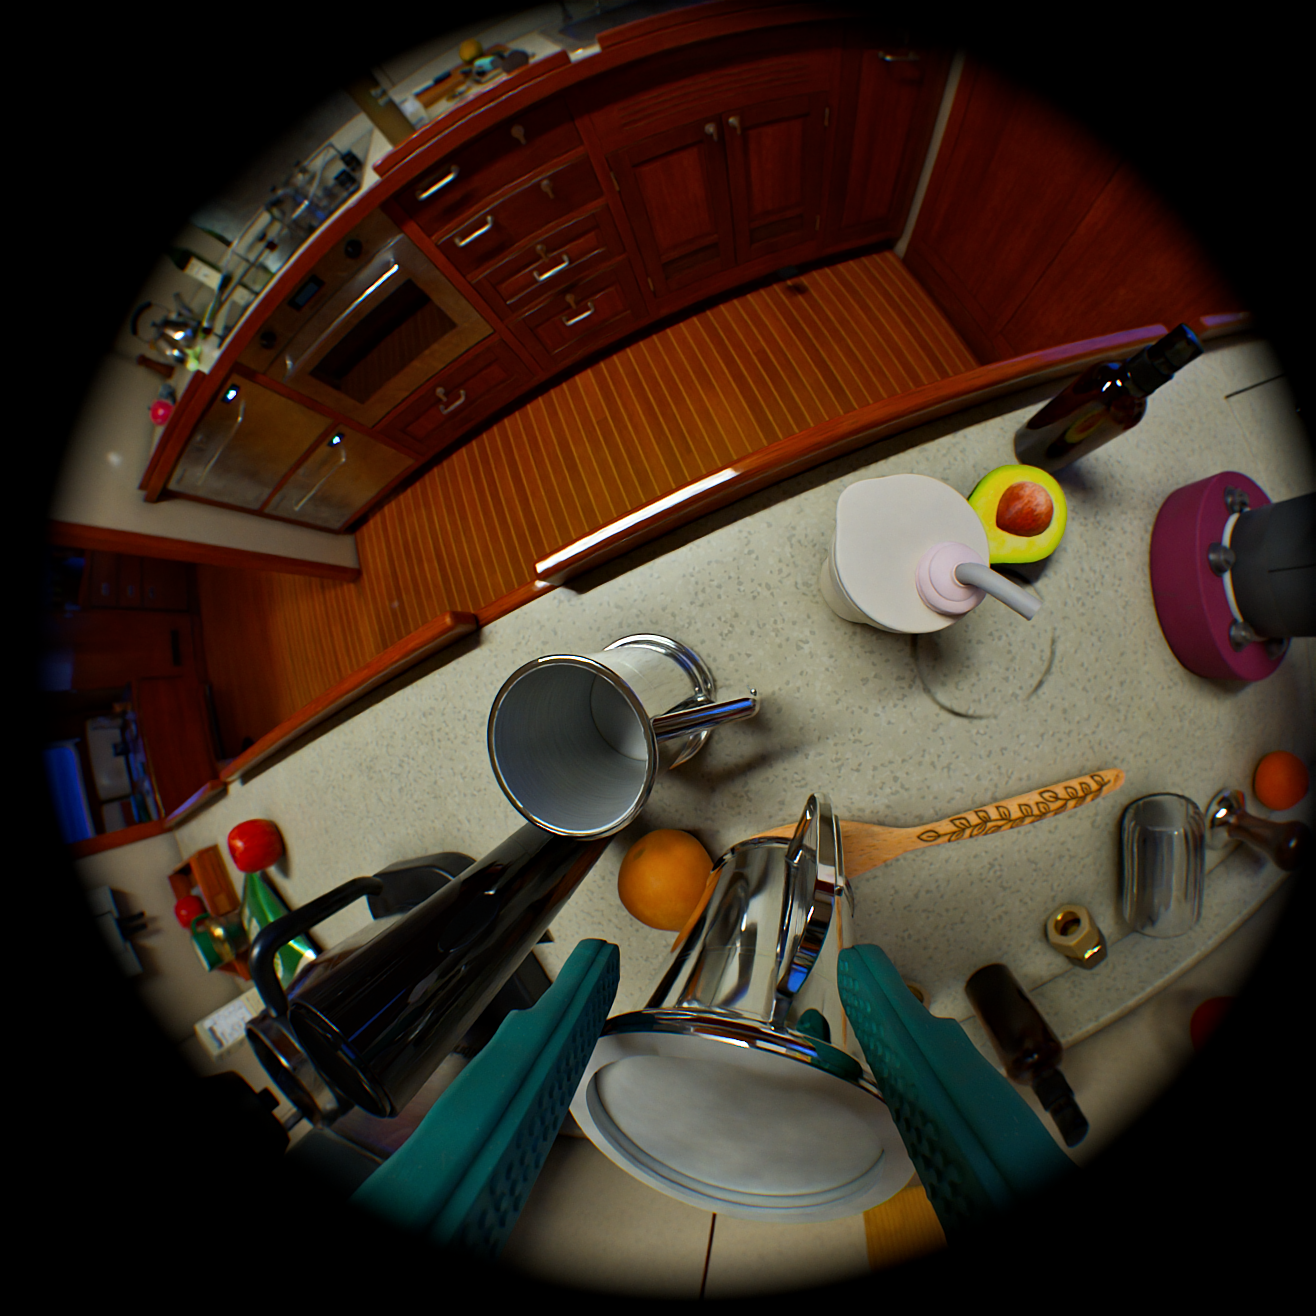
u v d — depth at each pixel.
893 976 0.068
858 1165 0.054
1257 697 0.168
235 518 0.915
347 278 0.550
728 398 1.157
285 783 0.363
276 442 0.819
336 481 1.115
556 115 0.418
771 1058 0.059
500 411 1.298
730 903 0.130
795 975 0.079
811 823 0.127
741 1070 0.066
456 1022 0.085
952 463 0.231
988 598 0.228
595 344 1.124
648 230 0.778
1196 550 0.154
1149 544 0.198
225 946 0.327
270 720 1.634
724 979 0.088
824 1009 0.079
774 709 0.255
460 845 0.304
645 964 0.272
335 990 0.067
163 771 0.997
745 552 0.258
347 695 0.294
